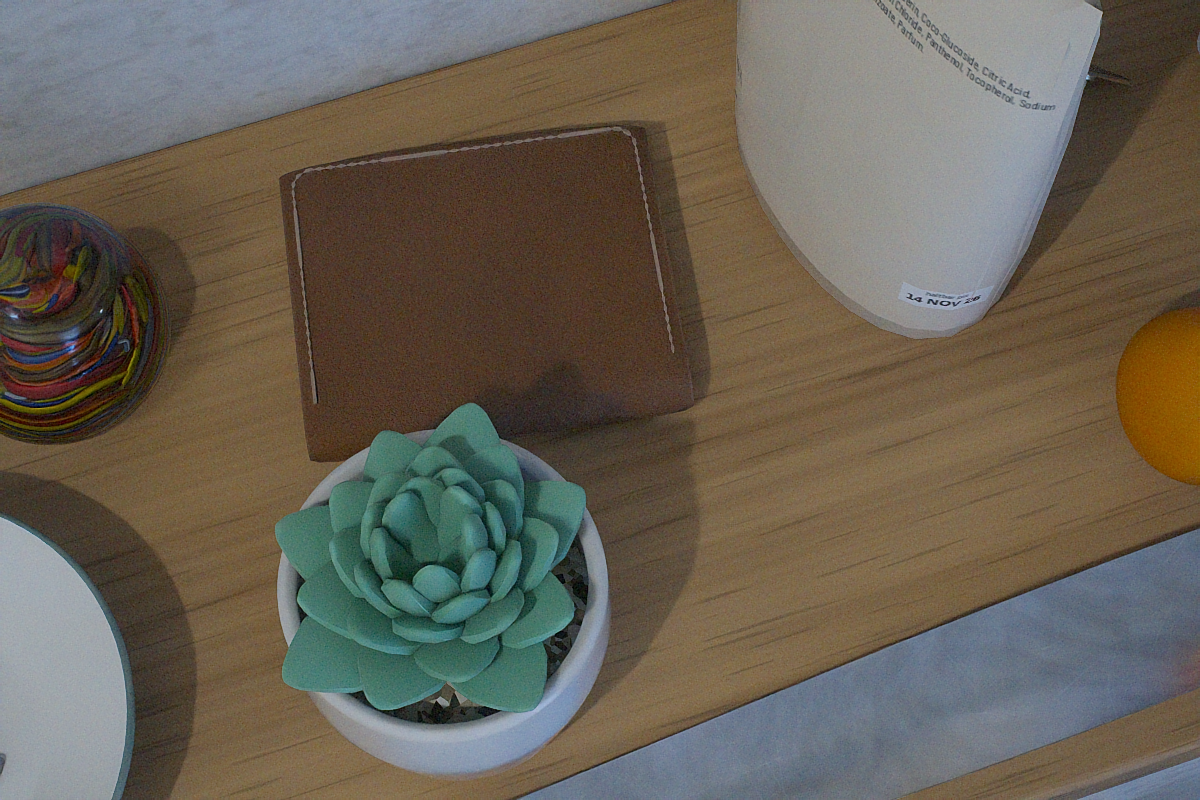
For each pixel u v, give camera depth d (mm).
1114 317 632
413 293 619
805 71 567
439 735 515
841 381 625
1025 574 599
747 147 635
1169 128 659
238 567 604
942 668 585
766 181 628
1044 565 600
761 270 640
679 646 592
